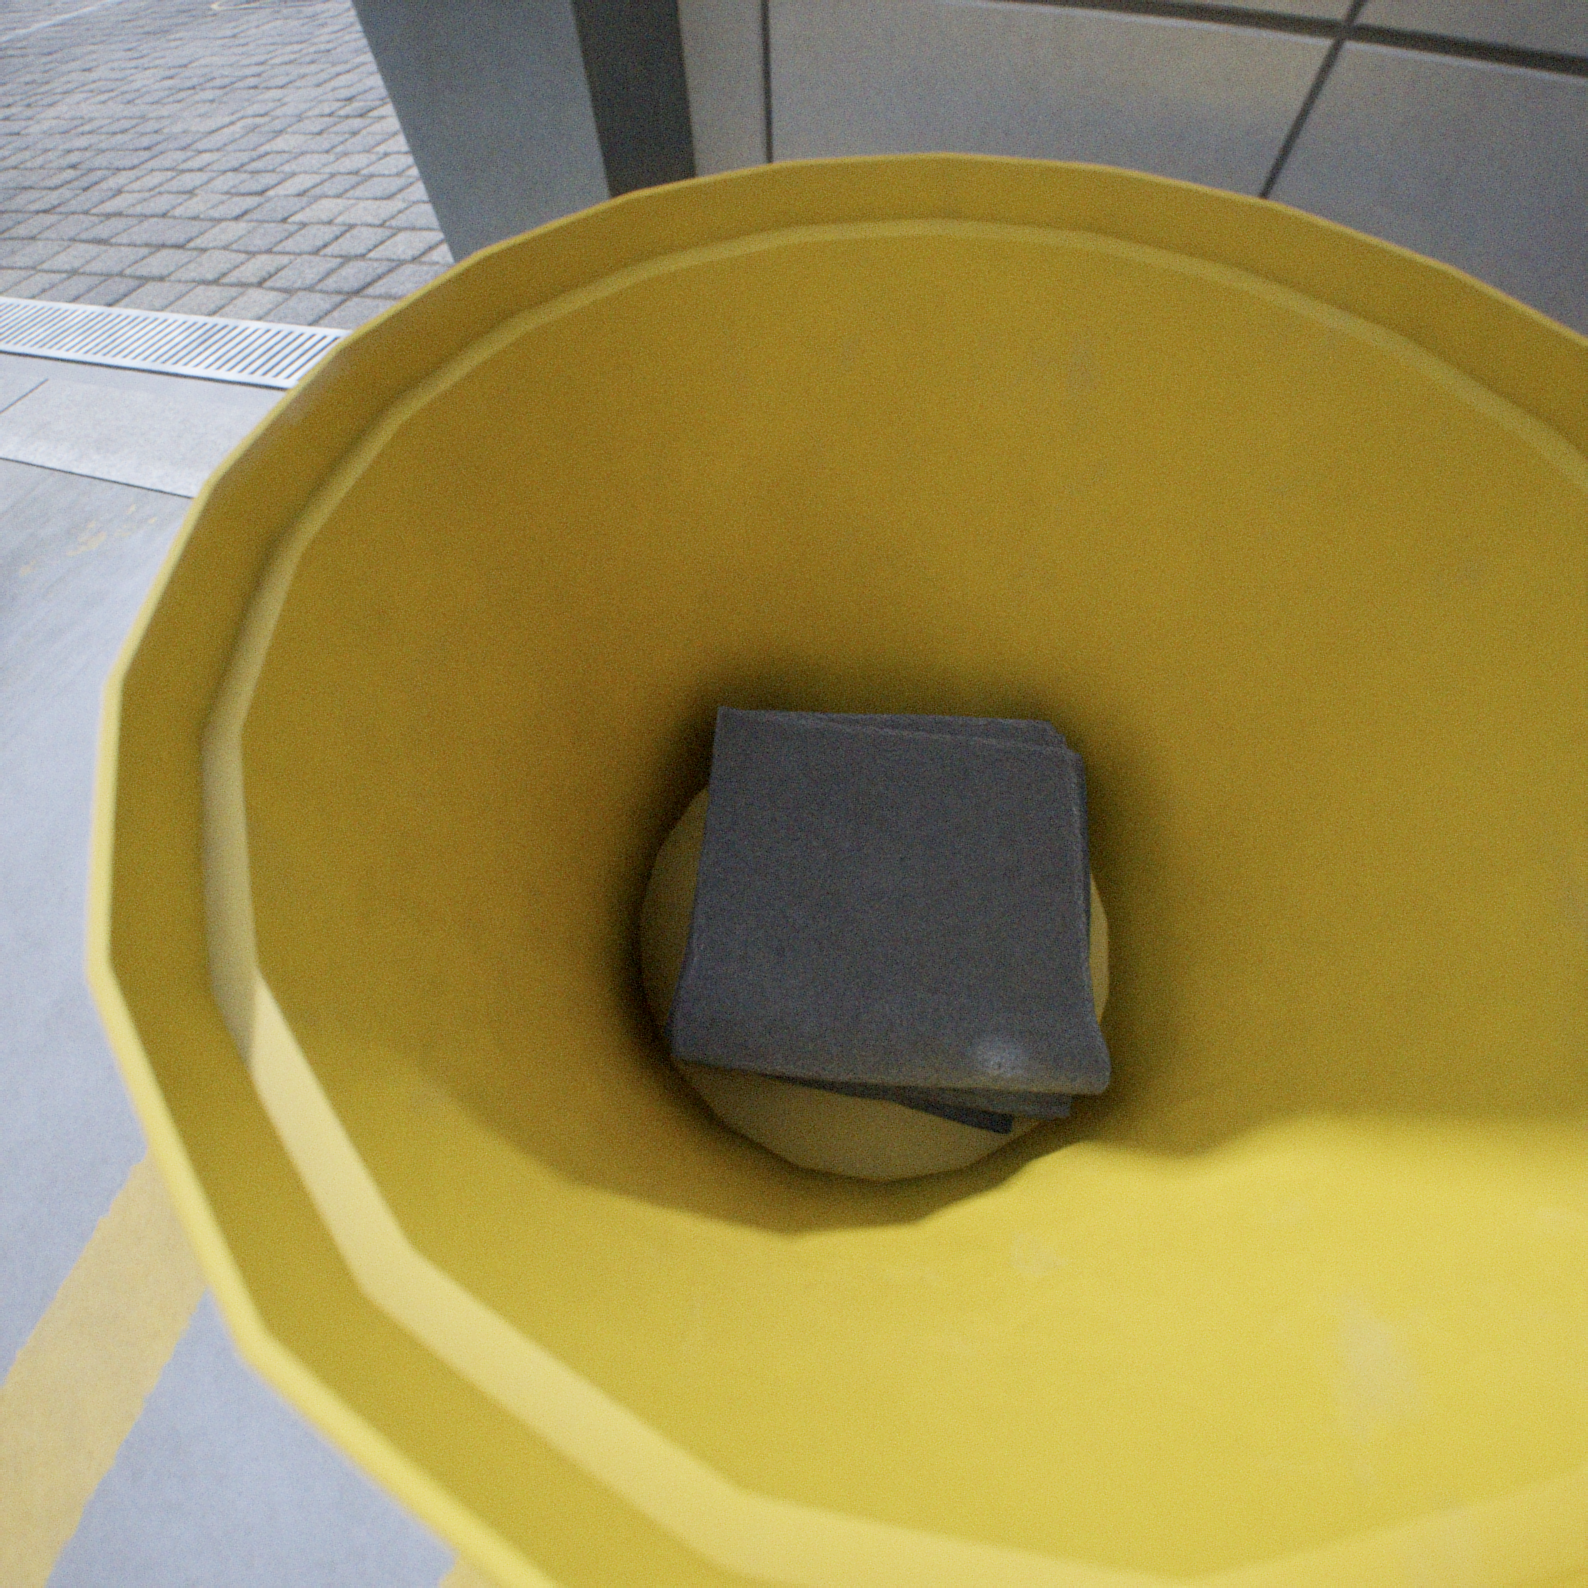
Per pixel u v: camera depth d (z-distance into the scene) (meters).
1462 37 0.158
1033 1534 0.067
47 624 0.547
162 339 0.800
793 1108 0.354
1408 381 0.169
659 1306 0.101
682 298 0.202
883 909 0.309
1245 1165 0.177
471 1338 0.072
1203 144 0.197
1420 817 0.187
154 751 0.098
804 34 0.206
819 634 0.377
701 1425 0.075
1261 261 0.182
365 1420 0.055
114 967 0.076
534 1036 0.191
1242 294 0.187
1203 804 0.298
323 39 1.631
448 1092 0.119
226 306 0.841
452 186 0.223
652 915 0.405
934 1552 0.063
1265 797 0.259
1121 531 0.272
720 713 0.350
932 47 0.199
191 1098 0.072
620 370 0.207
